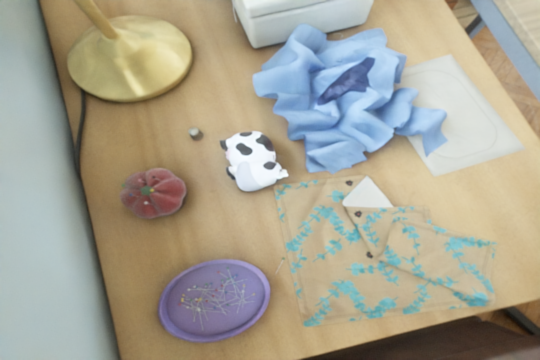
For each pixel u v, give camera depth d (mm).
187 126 398
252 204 367
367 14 407
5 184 280
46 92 401
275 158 382
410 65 414
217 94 410
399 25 433
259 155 334
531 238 346
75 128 403
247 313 320
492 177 367
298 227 356
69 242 332
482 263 339
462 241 346
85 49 396
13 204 279
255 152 334
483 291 317
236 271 332
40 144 348
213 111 403
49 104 397
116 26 401
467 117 388
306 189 369
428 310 327
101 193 376
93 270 353
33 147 335
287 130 392
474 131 383
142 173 345
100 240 360
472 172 370
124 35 377
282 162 381
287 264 346
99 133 400
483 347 319
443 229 350
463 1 1246
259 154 334
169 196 333
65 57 434
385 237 346
